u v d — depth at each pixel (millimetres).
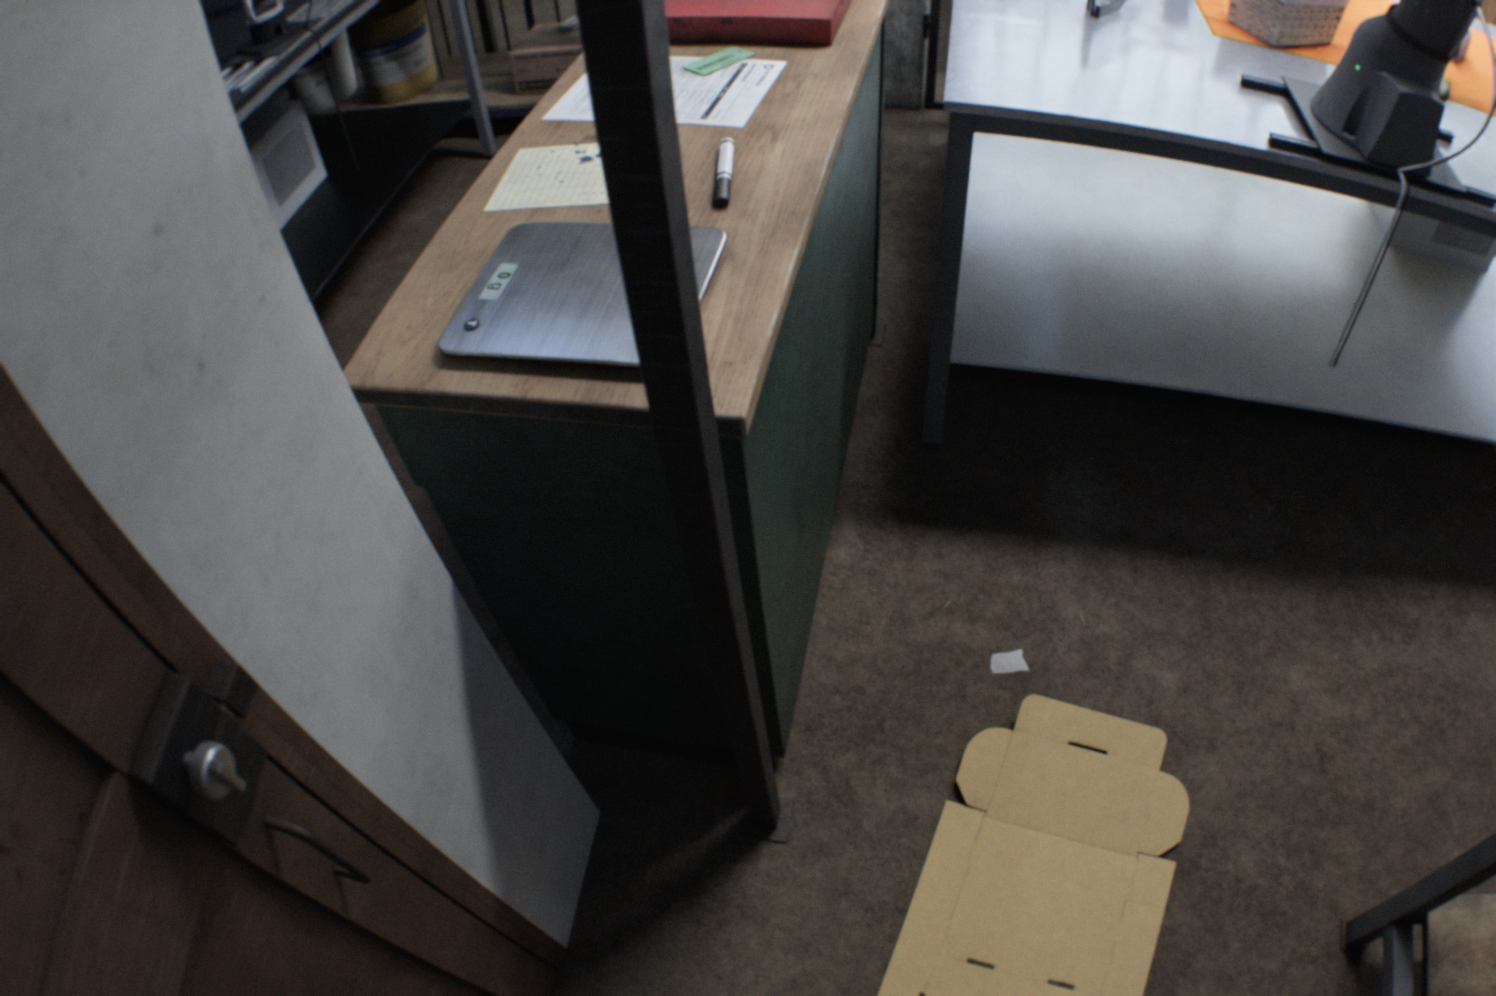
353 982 778
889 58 2709
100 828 435
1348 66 1242
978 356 1852
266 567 625
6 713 362
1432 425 1792
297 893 691
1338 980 1359
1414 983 1339
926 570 1842
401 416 938
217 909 572
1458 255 2141
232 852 598
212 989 551
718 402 862
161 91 402
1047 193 2200
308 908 707
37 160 317
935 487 1958
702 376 722
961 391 2116
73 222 363
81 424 407
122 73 361
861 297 1799
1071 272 2018
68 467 401
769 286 957
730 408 858
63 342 379
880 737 1642
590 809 1496
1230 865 1496
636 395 867
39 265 344
